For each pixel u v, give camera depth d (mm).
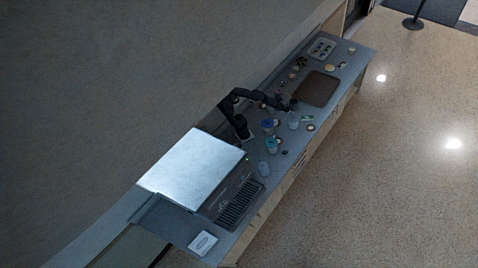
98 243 1888
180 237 2059
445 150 3549
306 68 2975
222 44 408
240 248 2515
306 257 2836
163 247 2704
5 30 211
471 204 3203
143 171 401
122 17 263
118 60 282
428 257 2891
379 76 4141
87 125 289
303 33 2975
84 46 249
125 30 272
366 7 4684
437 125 3739
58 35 231
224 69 443
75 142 288
